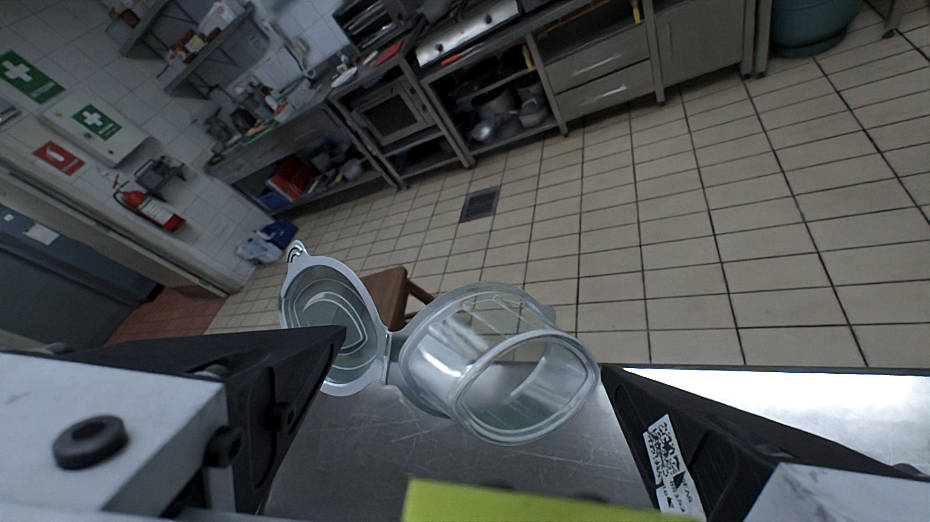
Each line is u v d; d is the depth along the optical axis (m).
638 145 1.792
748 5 1.459
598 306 1.385
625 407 0.106
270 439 0.076
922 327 0.899
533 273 1.649
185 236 3.020
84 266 4.072
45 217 2.844
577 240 1.632
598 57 1.740
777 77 1.599
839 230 1.119
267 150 2.781
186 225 3.037
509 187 2.138
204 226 3.153
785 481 0.056
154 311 4.327
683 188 1.506
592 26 1.807
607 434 0.369
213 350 0.074
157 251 2.907
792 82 1.542
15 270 4.033
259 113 2.875
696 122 1.687
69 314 4.340
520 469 0.392
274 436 0.077
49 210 2.645
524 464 0.393
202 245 3.120
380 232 2.620
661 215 1.483
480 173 2.397
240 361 0.074
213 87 2.913
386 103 2.279
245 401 0.061
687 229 1.385
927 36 1.351
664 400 0.089
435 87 2.299
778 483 0.057
